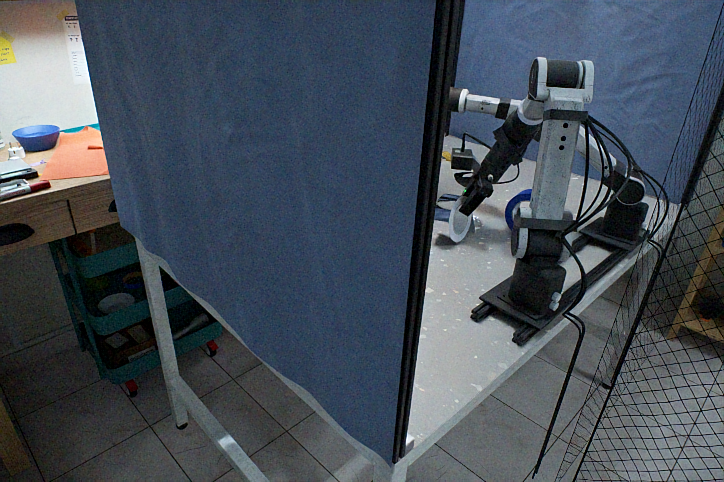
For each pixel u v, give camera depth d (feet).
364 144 1.551
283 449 4.841
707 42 4.156
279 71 1.787
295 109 1.791
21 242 3.785
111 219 4.241
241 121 2.045
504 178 5.148
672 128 4.567
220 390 5.493
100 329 4.727
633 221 3.719
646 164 4.808
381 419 2.007
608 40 4.714
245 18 1.817
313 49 1.597
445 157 5.576
